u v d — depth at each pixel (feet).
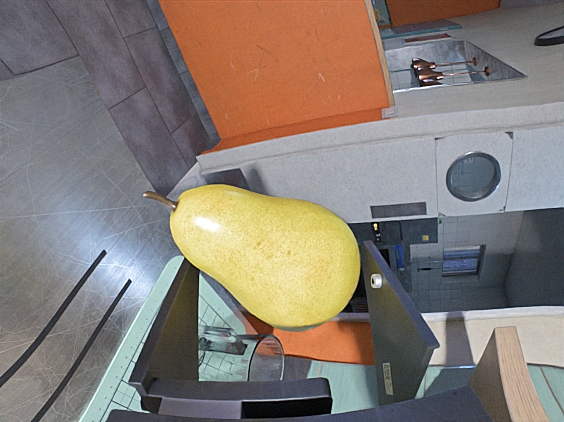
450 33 8.620
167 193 4.936
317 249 0.396
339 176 4.851
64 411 0.644
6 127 0.586
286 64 4.671
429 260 14.088
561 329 1.308
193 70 5.170
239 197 0.387
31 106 0.641
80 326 0.745
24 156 0.627
